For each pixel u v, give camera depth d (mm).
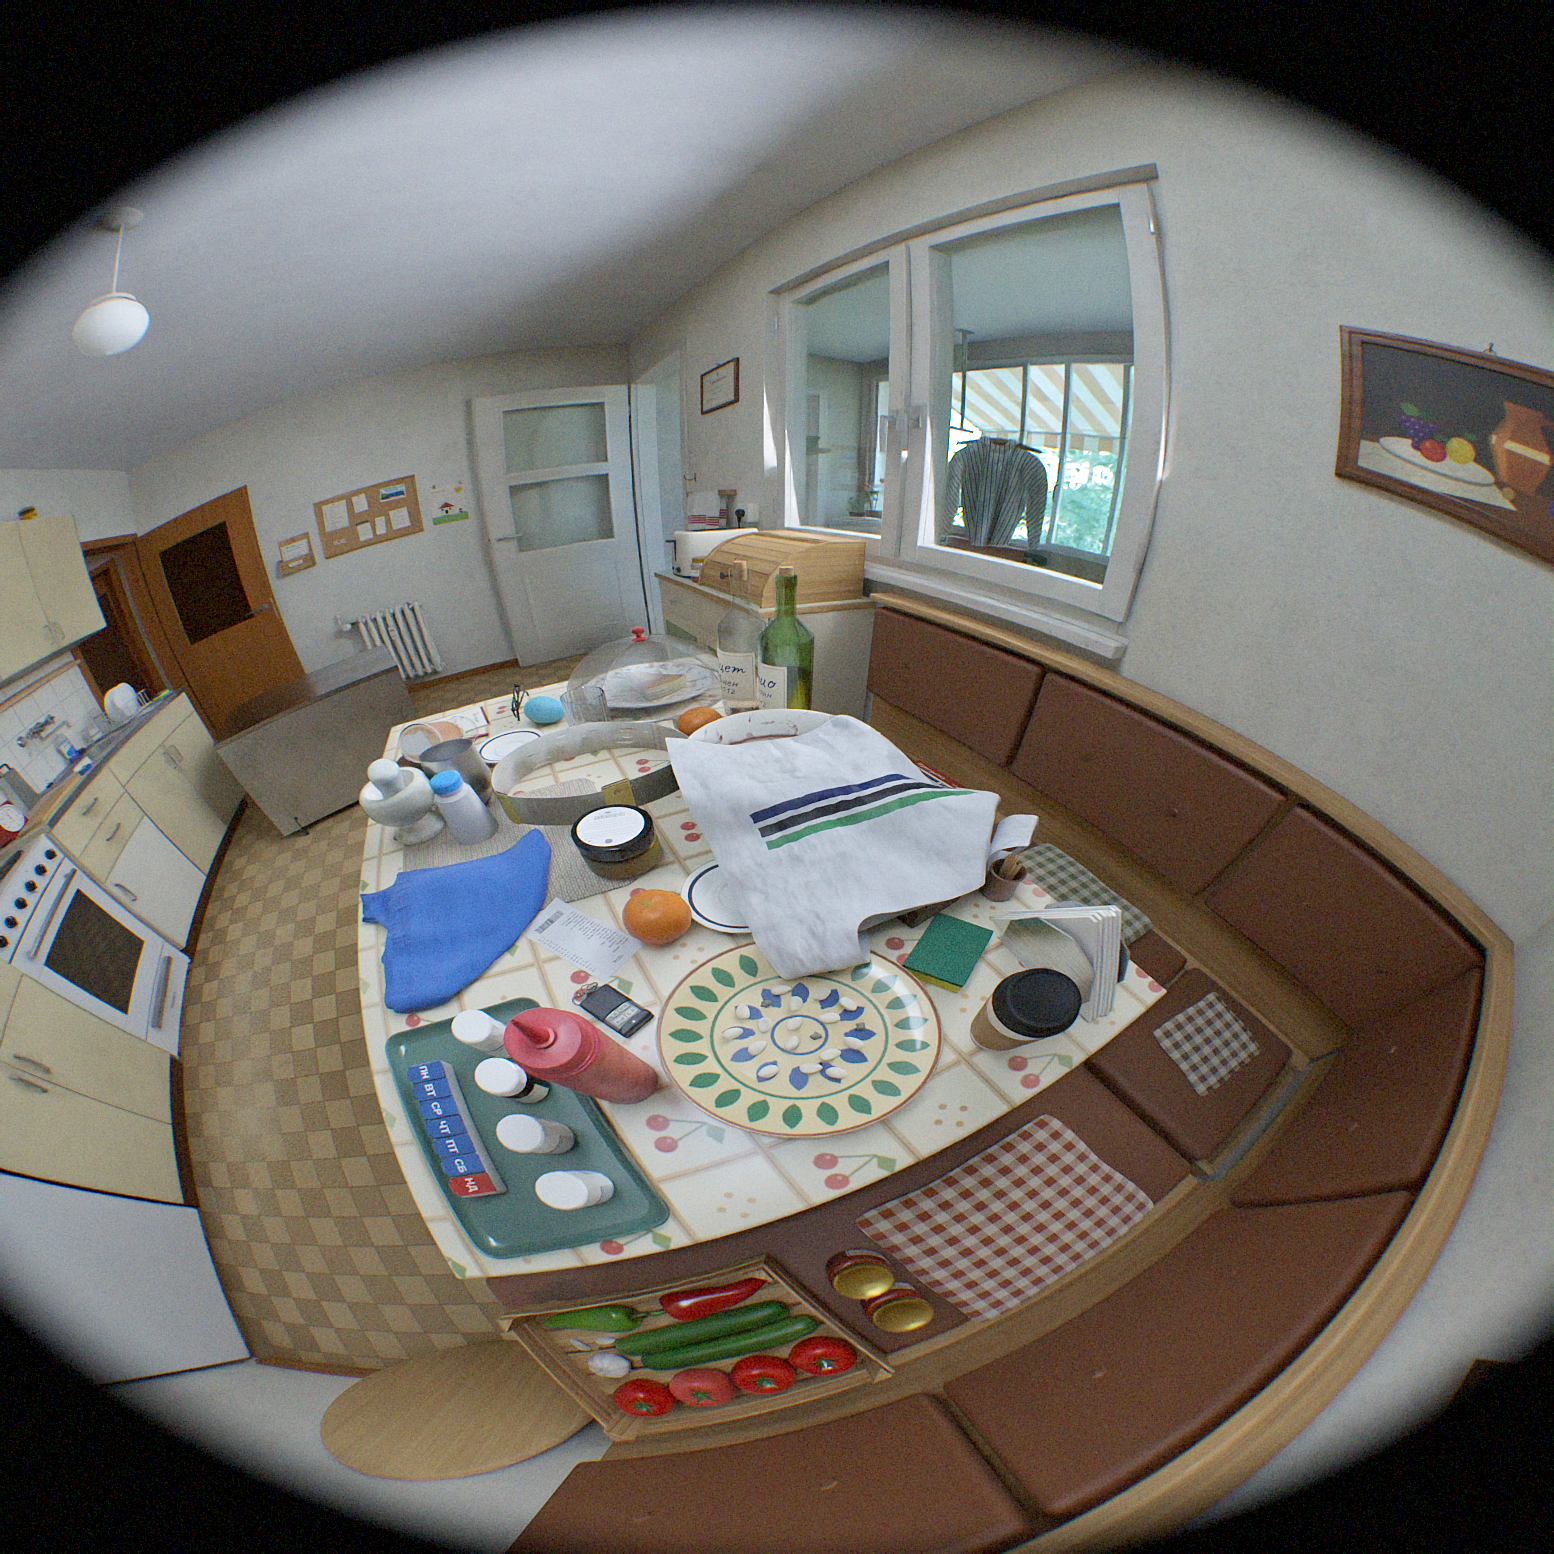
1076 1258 262
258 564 1466
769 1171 266
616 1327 181
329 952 1085
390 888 472
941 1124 298
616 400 1841
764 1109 304
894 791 523
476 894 465
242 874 1293
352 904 1258
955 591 948
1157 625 645
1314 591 387
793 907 448
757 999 397
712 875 520
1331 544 324
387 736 1632
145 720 881
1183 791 660
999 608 871
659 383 1899
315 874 1349
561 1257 174
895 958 443
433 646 2478
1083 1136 455
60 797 431
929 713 1141
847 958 397
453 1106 266
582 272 621
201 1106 470
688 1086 313
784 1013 386
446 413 1500
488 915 451
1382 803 400
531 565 2436
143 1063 381
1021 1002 298
